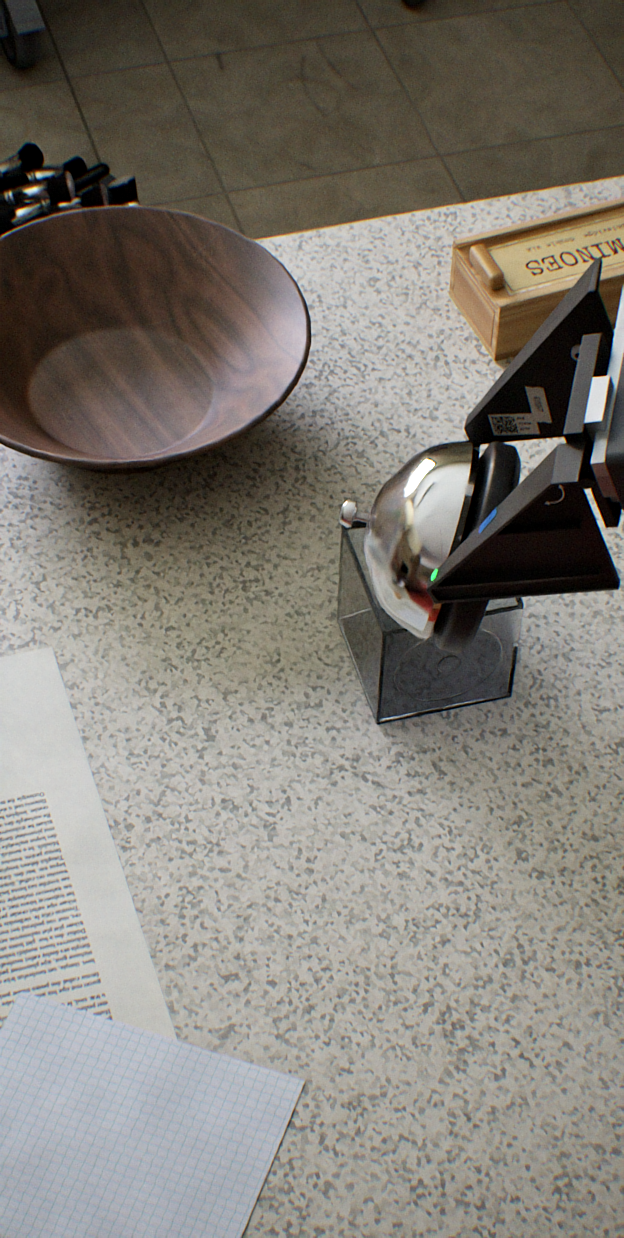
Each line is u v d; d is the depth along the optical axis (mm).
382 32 2973
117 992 1236
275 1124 1189
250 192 2772
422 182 2789
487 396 992
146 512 1447
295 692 1363
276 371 1452
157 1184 1166
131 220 1525
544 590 939
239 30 2970
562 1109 1197
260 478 1466
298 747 1338
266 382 1452
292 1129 1188
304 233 1609
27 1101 1194
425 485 965
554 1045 1220
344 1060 1213
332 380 1521
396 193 2776
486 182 2792
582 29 2986
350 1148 1182
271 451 1481
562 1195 1166
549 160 2820
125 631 1389
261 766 1329
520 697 1363
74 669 1370
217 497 1456
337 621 1395
